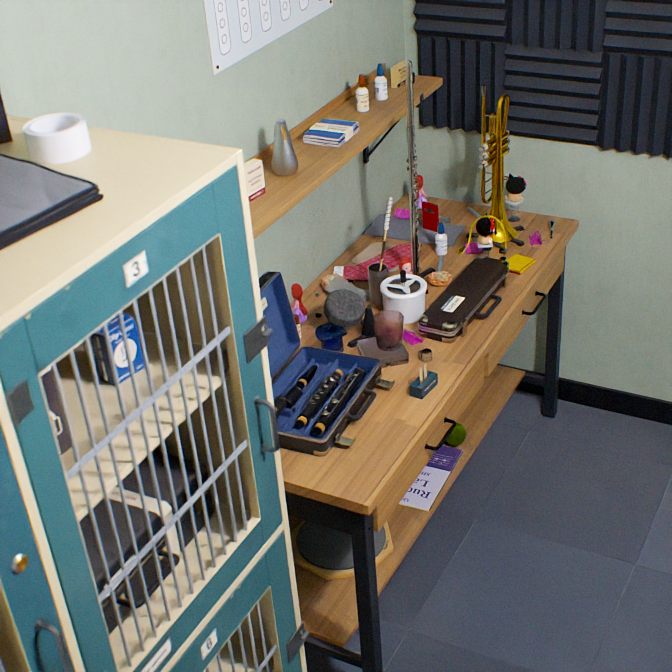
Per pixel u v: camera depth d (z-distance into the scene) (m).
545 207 3.571
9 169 1.666
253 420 1.982
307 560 3.046
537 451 3.700
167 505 2.041
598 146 3.374
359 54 3.238
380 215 3.583
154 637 1.852
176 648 1.908
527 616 3.084
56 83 2.134
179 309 2.000
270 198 2.668
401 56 3.497
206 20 2.522
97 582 1.885
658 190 3.357
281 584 2.235
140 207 1.595
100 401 1.577
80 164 1.748
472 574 3.235
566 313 3.748
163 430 1.805
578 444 3.717
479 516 3.446
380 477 2.463
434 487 3.296
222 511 2.222
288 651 2.327
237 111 2.722
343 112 3.127
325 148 2.911
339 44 3.116
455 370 2.803
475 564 3.269
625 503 3.453
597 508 3.441
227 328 1.844
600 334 3.729
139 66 2.348
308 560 3.041
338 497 2.416
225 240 1.770
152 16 2.351
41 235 1.538
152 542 1.776
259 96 2.798
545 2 3.176
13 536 1.458
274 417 1.973
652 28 3.081
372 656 2.717
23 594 1.503
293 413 2.676
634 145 3.287
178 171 1.698
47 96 2.120
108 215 1.579
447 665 2.955
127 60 2.308
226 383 2.046
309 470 2.500
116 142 1.818
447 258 3.311
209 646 2.014
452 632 3.052
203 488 1.883
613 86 3.226
